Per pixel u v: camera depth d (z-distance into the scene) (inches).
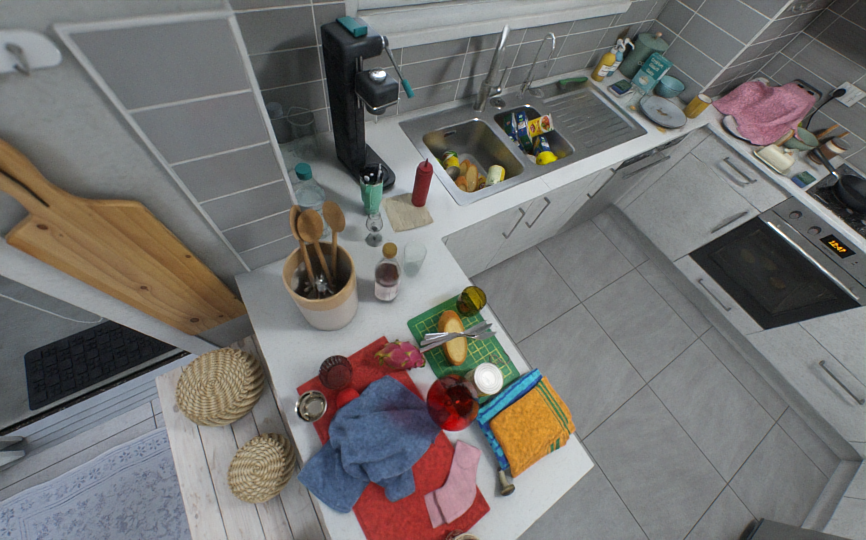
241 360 32.29
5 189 16.90
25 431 52.69
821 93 65.22
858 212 59.48
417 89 50.11
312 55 37.84
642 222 88.29
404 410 30.60
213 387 30.70
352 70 32.16
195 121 19.88
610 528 59.17
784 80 70.83
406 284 38.08
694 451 68.27
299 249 28.13
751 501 65.28
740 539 61.67
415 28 41.88
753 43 57.93
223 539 28.92
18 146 16.70
